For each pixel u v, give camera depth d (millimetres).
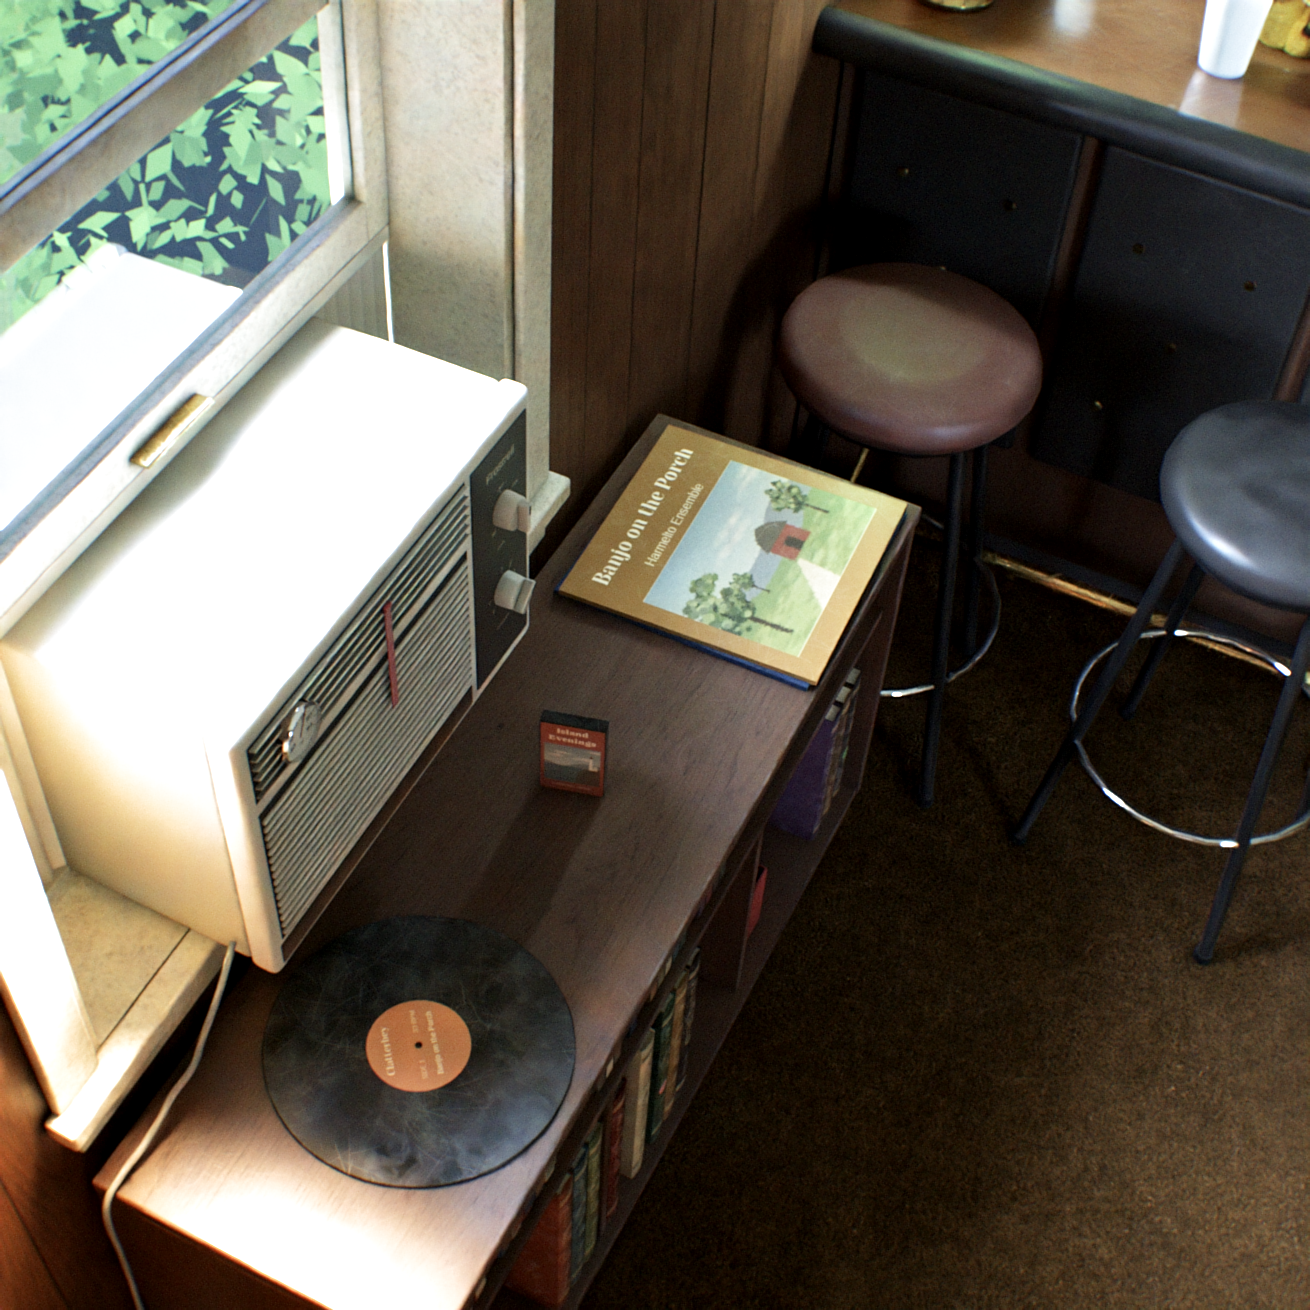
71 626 1540
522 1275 2158
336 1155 1718
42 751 1627
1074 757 2976
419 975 1852
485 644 1893
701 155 2275
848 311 2501
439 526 1677
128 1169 1685
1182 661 3122
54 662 1514
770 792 2251
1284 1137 2539
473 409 1738
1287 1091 2587
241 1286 1698
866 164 2744
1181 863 2846
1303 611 2293
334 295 1856
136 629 1541
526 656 2139
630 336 2281
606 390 2273
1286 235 2506
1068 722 2704
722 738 2073
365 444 1699
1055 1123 2545
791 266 2825
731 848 1989
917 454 2445
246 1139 1728
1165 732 3018
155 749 1526
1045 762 2967
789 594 2201
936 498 3161
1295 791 2947
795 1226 2432
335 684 1580
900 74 2488
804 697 2116
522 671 2124
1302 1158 2517
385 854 1951
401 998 1833
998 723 3016
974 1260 2407
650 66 2018
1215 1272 2402
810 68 2549
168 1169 1703
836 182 2817
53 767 1639
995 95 2441
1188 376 2738
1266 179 2343
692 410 2628
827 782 2586
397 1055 1791
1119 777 2953
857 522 2285
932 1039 2628
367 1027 1810
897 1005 2663
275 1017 1812
